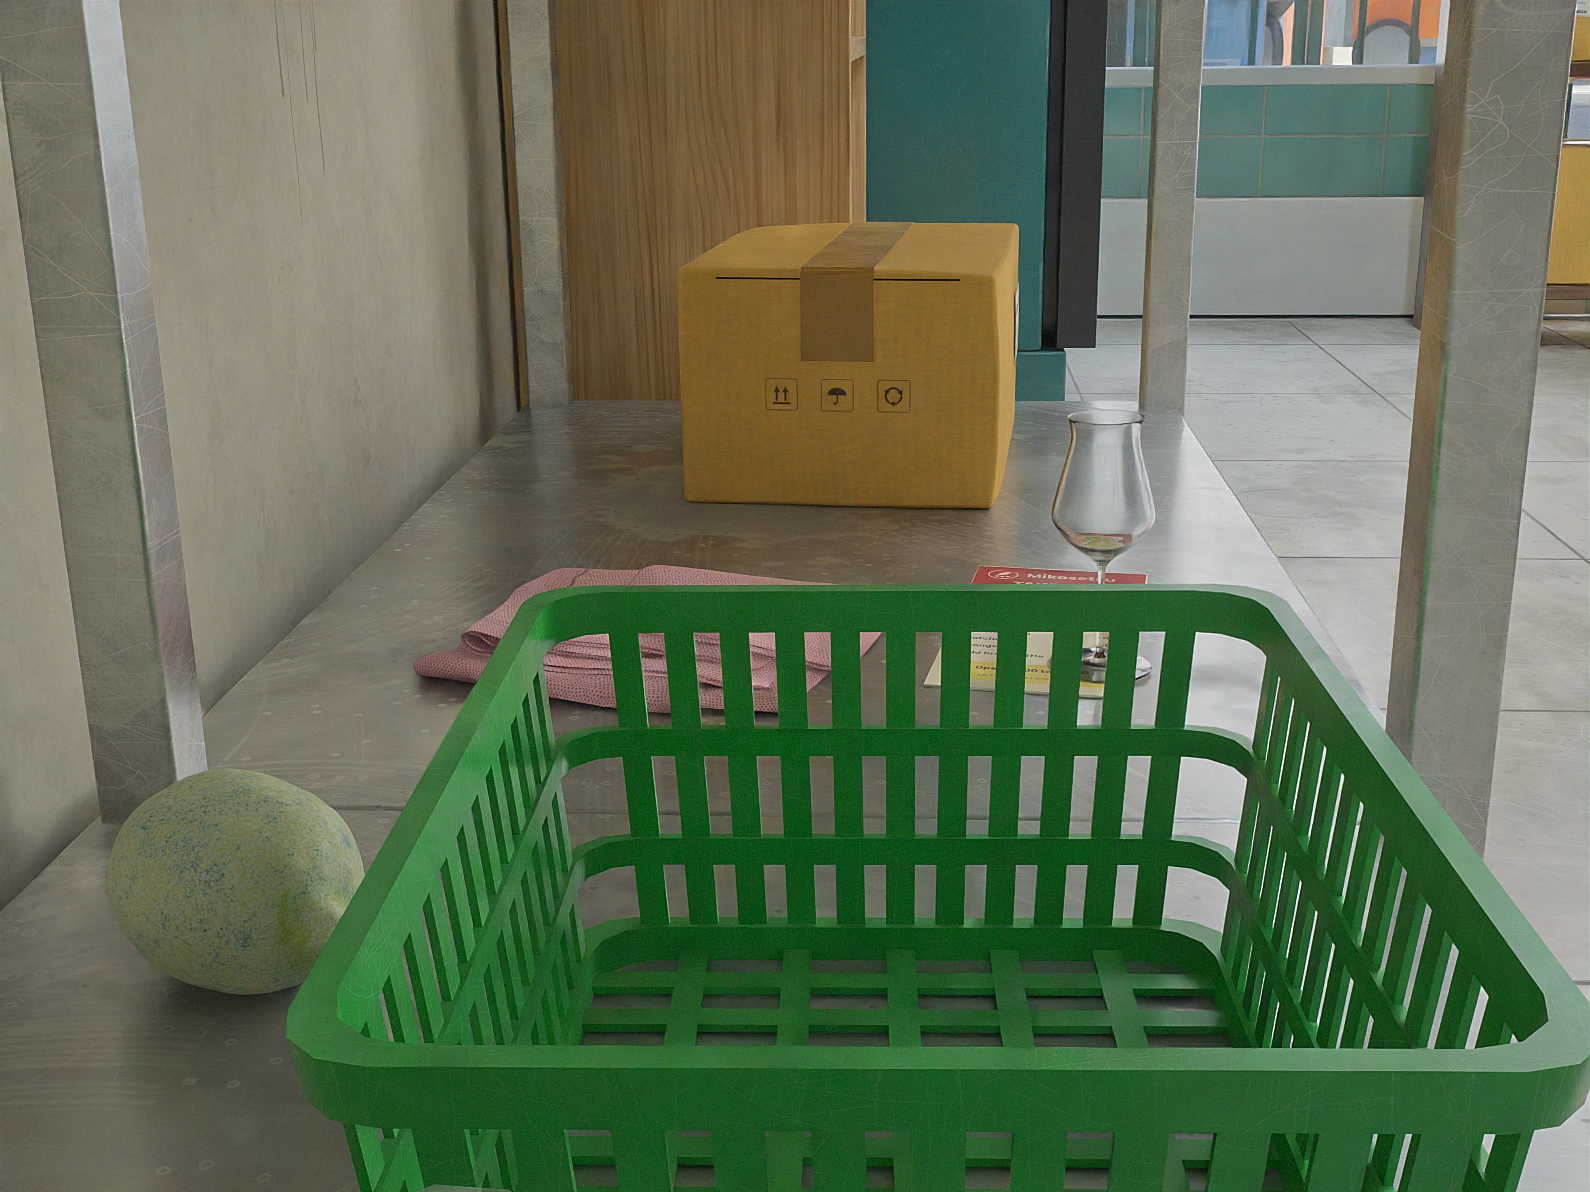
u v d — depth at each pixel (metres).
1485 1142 0.528
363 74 1.216
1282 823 0.551
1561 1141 0.528
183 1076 0.568
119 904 0.599
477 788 0.486
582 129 1.607
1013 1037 0.578
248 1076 0.568
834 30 1.569
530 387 1.565
